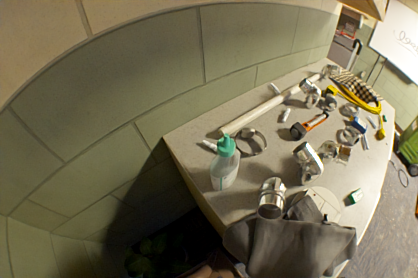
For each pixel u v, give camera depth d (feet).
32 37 0.305
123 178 1.435
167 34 0.819
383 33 3.455
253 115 1.407
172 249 2.417
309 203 0.880
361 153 1.187
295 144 1.295
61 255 1.013
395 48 3.288
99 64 0.684
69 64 0.556
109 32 0.599
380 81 4.998
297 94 1.704
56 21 0.357
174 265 1.898
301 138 1.287
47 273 0.632
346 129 1.344
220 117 1.505
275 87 1.704
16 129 0.462
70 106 0.702
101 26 0.547
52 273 0.696
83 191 1.162
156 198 2.133
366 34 4.351
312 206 0.866
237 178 1.146
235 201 1.047
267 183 0.883
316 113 1.515
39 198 0.805
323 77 1.961
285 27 1.333
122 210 1.792
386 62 4.163
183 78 1.138
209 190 1.102
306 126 1.316
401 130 4.736
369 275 1.997
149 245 1.922
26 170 0.622
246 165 1.205
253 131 1.242
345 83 1.772
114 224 1.894
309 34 1.658
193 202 3.221
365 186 0.986
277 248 0.768
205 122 1.475
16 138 0.482
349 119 1.425
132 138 1.208
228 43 1.135
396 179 3.564
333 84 1.883
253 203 1.031
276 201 0.744
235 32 1.088
